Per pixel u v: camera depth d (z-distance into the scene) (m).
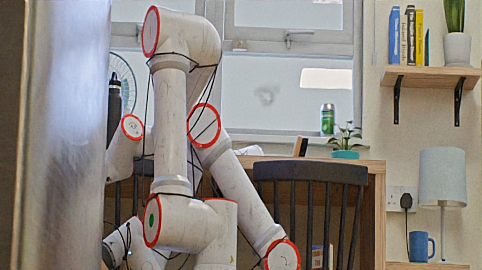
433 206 5.242
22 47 1.408
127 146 3.823
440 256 5.254
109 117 4.748
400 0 5.430
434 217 5.280
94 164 1.957
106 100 2.138
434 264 4.967
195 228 3.407
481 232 5.270
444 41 5.278
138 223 4.067
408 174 5.309
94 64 1.920
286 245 3.994
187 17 3.555
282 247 3.993
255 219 4.019
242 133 5.393
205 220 3.424
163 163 3.434
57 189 1.580
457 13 5.285
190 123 4.046
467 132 5.338
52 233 1.549
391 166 5.314
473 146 5.328
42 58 1.463
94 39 1.912
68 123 1.656
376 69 5.381
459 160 5.102
